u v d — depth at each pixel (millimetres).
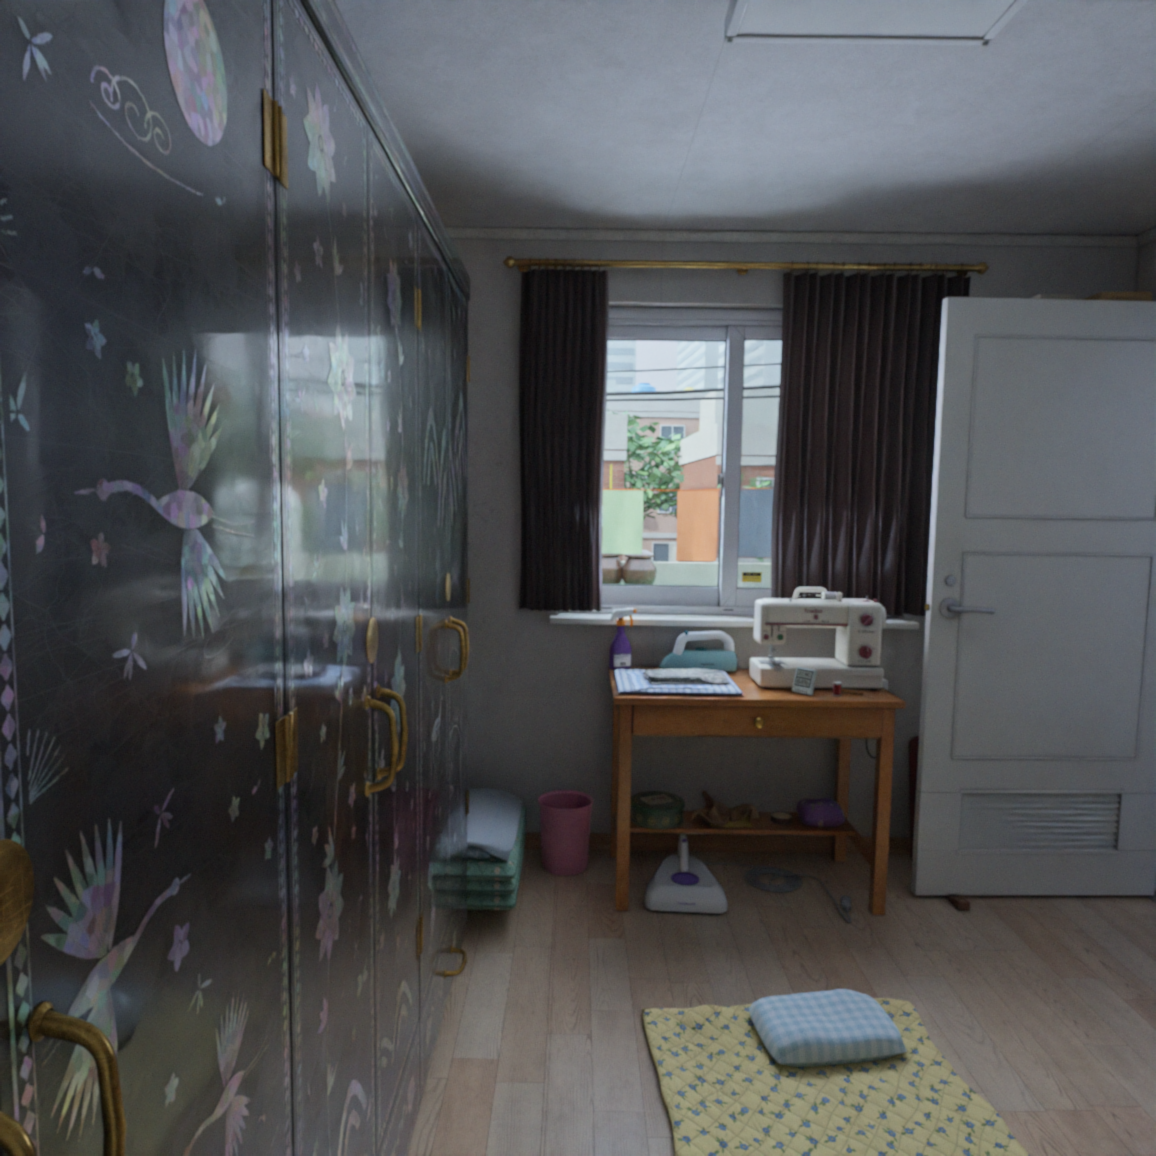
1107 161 2370
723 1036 2112
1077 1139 1804
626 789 2730
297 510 917
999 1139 1770
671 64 1873
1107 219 2853
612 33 1751
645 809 2975
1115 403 2740
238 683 762
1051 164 2397
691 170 2477
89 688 528
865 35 1643
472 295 3072
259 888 821
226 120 719
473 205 2802
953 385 2719
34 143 467
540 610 3086
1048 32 1725
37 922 480
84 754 523
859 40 1654
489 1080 1961
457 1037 2115
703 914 2758
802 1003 2141
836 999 2152
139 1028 595
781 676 2806
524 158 2406
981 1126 1808
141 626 590
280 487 868
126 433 567
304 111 921
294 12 885
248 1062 799
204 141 677
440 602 1901
